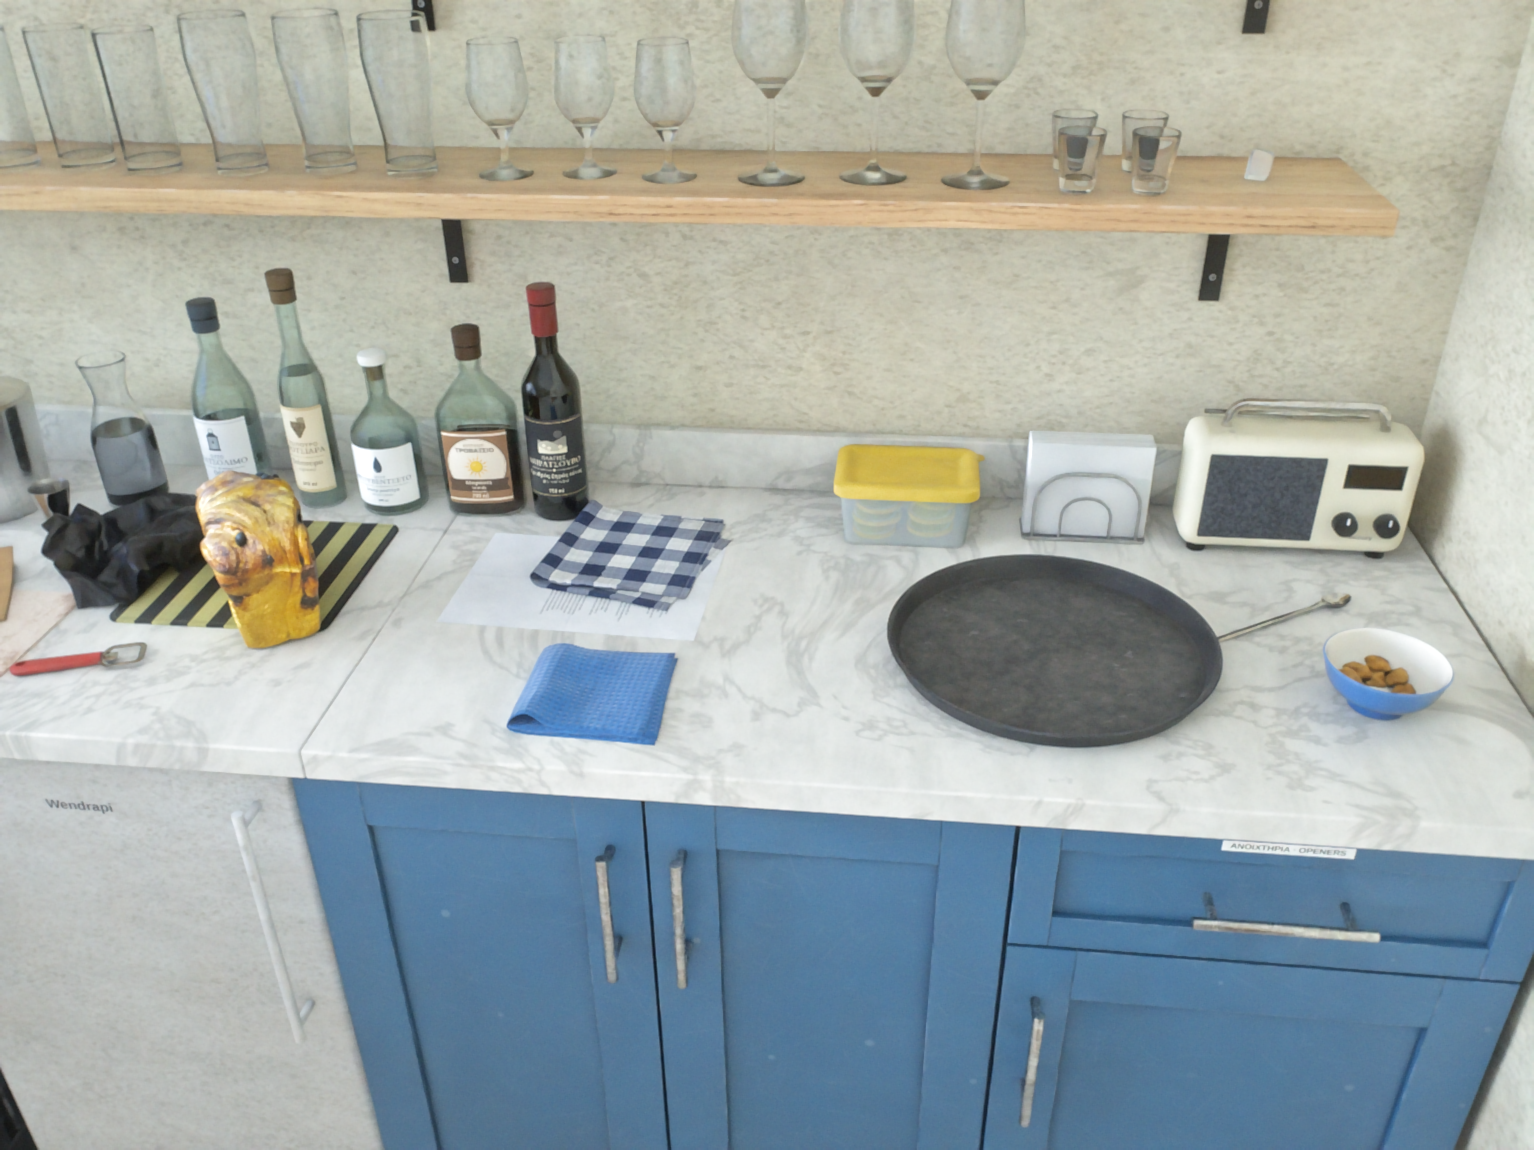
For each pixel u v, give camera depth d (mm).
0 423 1638
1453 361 1540
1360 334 1572
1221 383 1623
